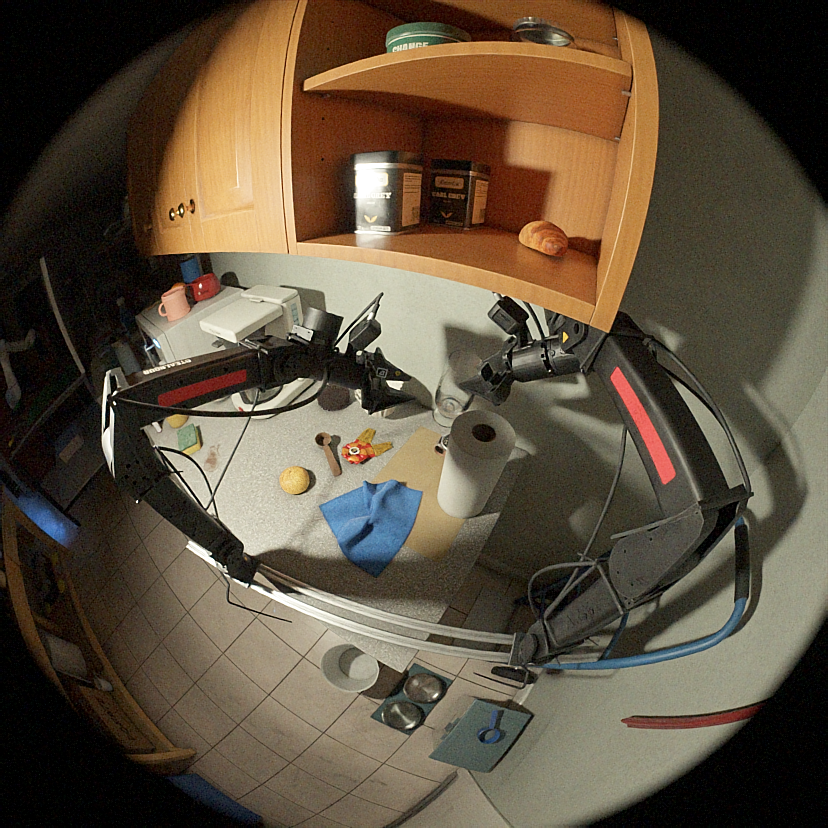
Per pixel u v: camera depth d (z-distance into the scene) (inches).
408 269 10.31
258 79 5.54
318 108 7.79
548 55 2.70
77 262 60.06
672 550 5.28
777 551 7.17
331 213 12.82
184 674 26.67
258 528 22.11
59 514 39.92
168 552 46.58
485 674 36.42
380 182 10.82
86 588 29.46
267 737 21.58
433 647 15.75
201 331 31.05
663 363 16.85
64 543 34.43
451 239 12.49
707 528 4.47
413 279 24.58
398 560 21.33
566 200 13.34
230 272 38.68
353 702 31.52
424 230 14.11
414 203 12.57
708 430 16.65
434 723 28.88
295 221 11.31
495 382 15.80
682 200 9.24
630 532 7.27
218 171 10.94
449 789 14.85
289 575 19.50
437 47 3.68
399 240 11.76
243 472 26.10
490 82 5.84
